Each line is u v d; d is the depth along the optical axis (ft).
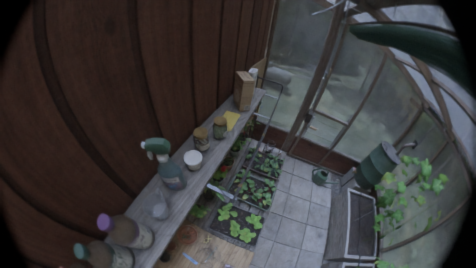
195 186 1.717
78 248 0.401
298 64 33.331
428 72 1.034
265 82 22.674
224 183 3.861
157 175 1.744
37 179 0.305
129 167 1.280
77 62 0.480
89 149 0.805
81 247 0.421
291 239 4.858
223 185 3.815
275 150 4.901
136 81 1.040
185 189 1.669
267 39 4.530
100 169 0.921
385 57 2.883
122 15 0.601
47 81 0.320
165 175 1.357
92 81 0.653
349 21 2.958
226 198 3.556
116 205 1.166
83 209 0.737
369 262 2.834
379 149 4.379
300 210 5.832
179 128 1.964
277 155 4.752
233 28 2.152
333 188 6.716
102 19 0.482
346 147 13.354
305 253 4.363
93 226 0.839
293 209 5.869
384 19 1.235
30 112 0.233
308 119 3.651
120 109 0.989
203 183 1.760
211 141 2.282
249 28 2.747
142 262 0.947
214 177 3.450
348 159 6.480
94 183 0.867
